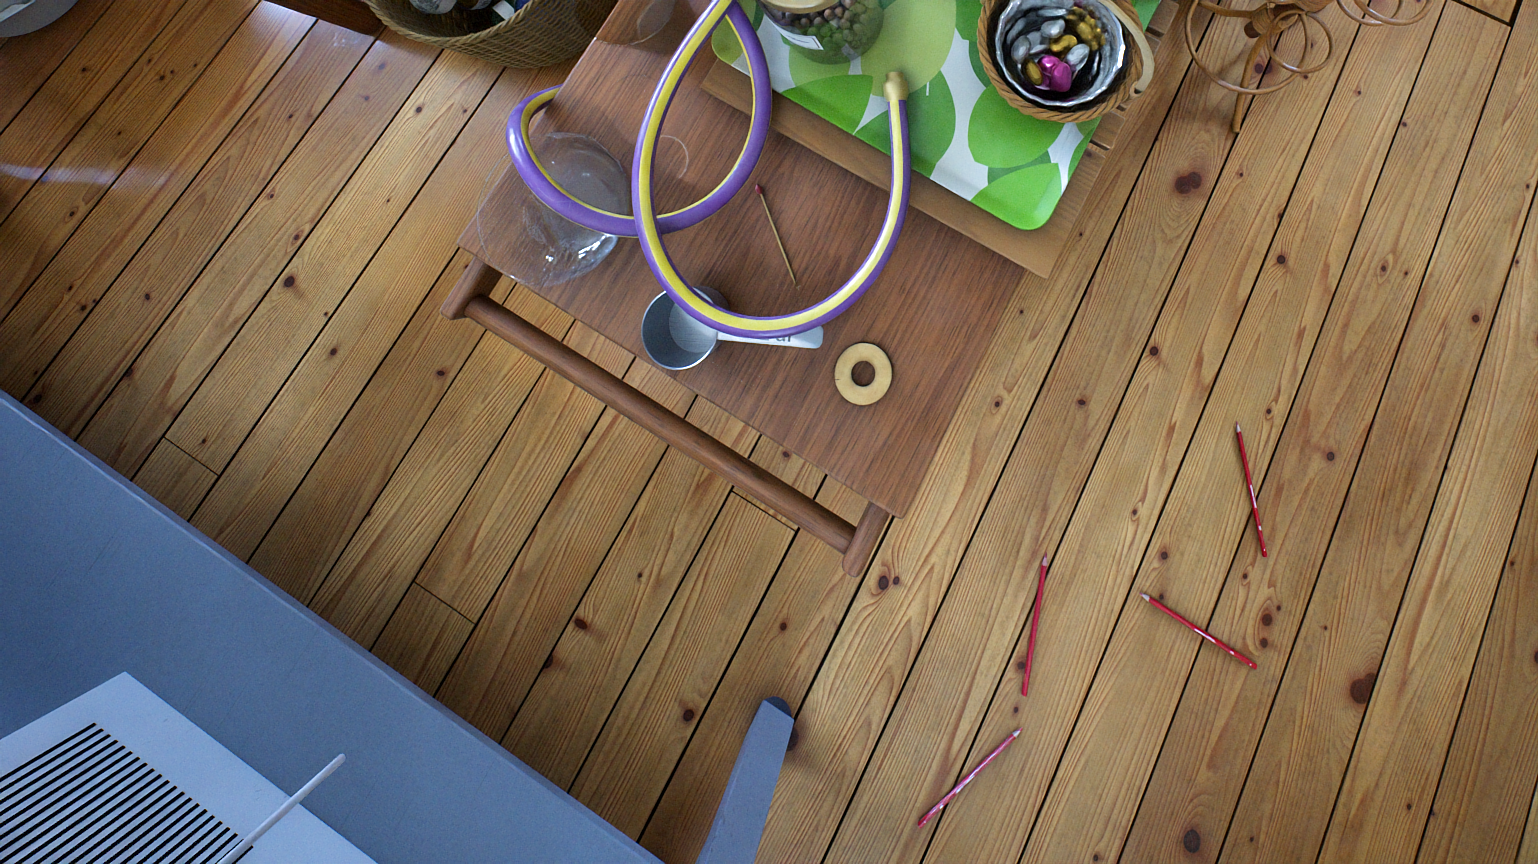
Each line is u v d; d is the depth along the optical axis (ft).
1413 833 2.919
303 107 3.722
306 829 2.290
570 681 3.082
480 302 1.960
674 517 3.233
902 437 1.769
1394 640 3.085
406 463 3.300
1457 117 3.642
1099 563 3.170
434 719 2.401
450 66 3.769
